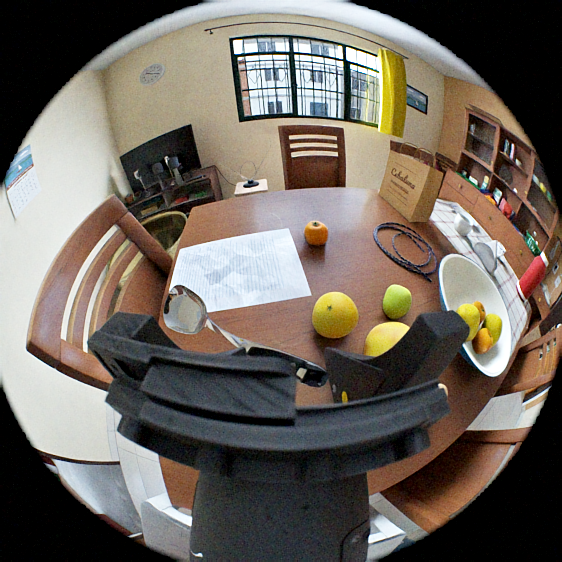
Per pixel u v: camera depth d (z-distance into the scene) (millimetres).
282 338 287
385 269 359
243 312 321
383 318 292
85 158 547
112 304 1058
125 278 843
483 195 706
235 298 339
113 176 983
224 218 515
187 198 1332
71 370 117
